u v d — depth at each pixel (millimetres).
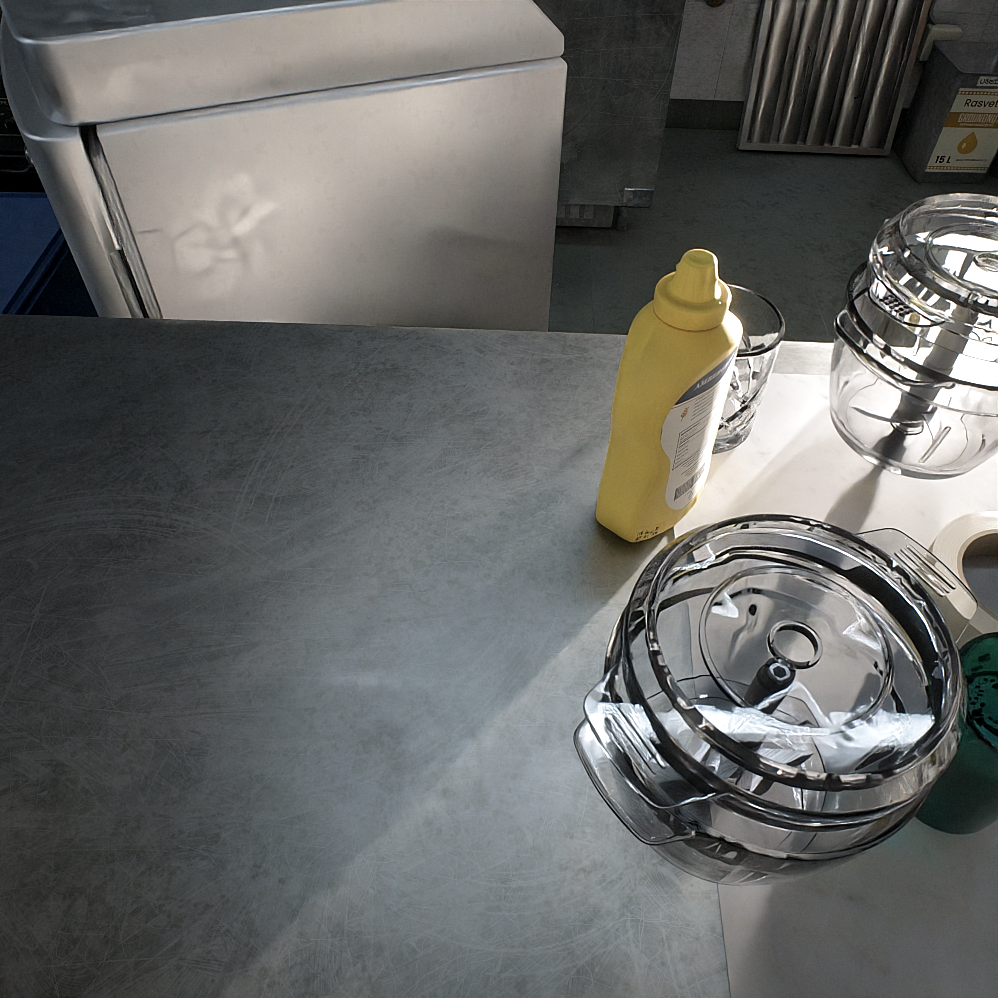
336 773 440
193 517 554
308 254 1071
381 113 969
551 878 407
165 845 414
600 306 2127
